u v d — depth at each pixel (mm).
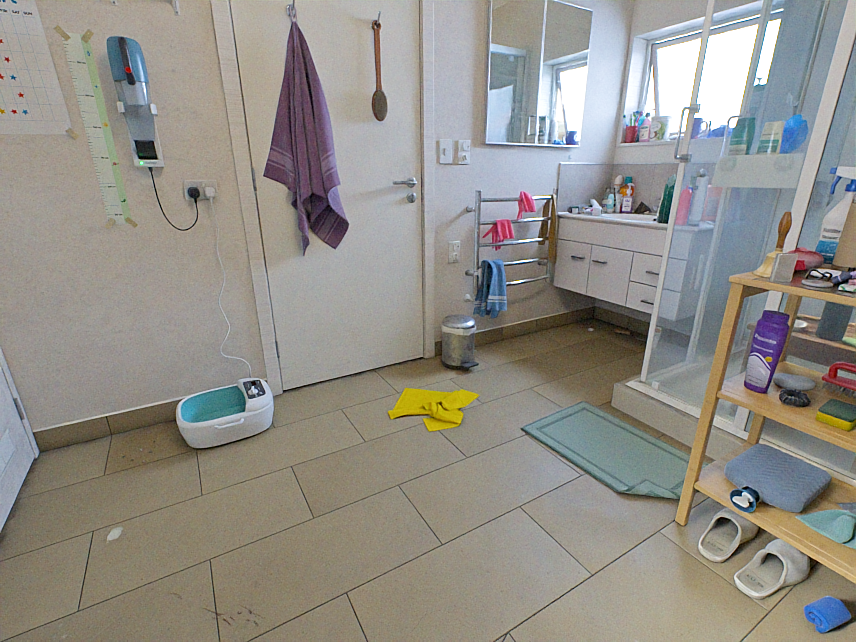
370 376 2340
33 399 1652
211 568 1210
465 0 2067
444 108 2172
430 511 1411
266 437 1803
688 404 1783
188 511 1411
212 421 1684
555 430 1840
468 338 2368
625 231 2391
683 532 1328
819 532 1105
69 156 1505
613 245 2472
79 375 1705
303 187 1803
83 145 1515
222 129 1713
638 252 2353
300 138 1773
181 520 1374
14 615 1080
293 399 2104
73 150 1505
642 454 1684
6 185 1445
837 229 1146
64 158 1500
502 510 1415
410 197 2210
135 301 1730
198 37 1592
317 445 1750
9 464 1454
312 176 1822
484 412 1989
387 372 2386
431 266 2390
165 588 1150
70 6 1401
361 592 1139
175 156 1660
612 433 1819
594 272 2620
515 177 2525
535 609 1095
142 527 1347
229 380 2013
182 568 1208
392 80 2003
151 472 1594
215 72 1648
